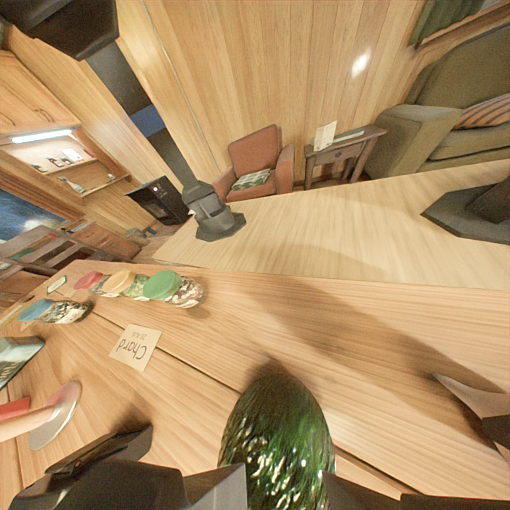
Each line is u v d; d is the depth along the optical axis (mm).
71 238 1086
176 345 180
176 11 894
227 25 899
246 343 153
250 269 288
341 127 1217
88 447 108
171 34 976
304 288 173
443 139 764
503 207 174
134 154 1915
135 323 233
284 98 1135
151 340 196
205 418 123
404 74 919
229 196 1384
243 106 1232
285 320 156
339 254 240
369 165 1146
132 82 151
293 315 156
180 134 1554
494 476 71
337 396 106
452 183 261
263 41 923
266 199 495
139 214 2596
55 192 1677
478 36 686
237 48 969
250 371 135
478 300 115
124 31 1008
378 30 810
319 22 826
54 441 152
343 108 1114
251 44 943
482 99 807
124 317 253
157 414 137
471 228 189
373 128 884
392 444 85
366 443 89
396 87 971
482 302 113
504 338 98
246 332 161
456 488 72
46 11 87
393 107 993
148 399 149
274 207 434
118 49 130
